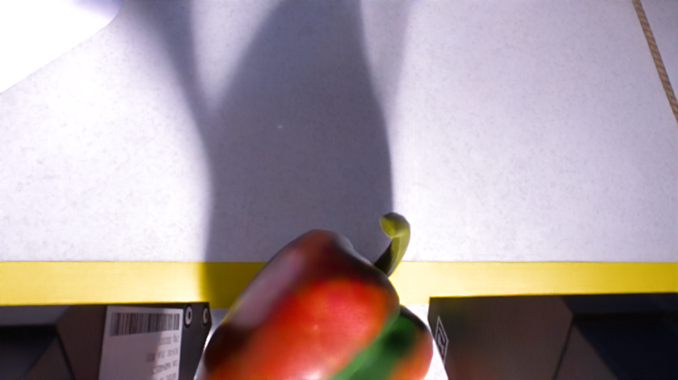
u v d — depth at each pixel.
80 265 0.189
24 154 0.196
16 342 0.065
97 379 0.078
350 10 0.258
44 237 0.189
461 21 0.276
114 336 0.084
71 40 0.206
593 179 0.266
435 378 0.211
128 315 0.090
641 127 0.286
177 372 0.121
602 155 0.272
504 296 0.095
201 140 0.216
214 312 0.196
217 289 0.199
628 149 0.278
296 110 0.233
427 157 0.243
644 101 0.293
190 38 0.230
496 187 0.248
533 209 0.250
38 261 0.186
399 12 0.266
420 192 0.236
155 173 0.207
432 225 0.233
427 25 0.269
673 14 0.324
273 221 0.214
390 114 0.245
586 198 0.260
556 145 0.266
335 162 0.230
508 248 0.239
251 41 0.238
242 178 0.216
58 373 0.067
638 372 0.061
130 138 0.209
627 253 0.256
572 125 0.273
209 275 0.200
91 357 0.076
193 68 0.226
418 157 0.242
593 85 0.287
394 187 0.234
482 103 0.262
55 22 0.190
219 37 0.234
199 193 0.209
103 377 0.080
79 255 0.190
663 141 0.287
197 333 0.142
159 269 0.196
